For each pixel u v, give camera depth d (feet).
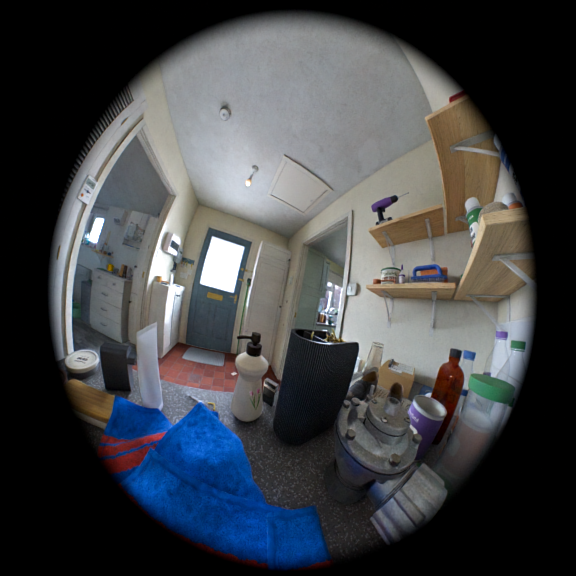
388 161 2.019
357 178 2.998
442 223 0.947
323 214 4.934
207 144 2.311
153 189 2.645
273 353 6.822
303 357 0.525
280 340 6.303
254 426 0.555
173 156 2.073
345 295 3.070
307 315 7.105
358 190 3.159
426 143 0.991
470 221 0.344
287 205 5.203
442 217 0.877
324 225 4.710
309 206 5.016
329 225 4.303
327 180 3.480
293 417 0.485
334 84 0.857
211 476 0.166
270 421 0.629
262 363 0.669
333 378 0.562
